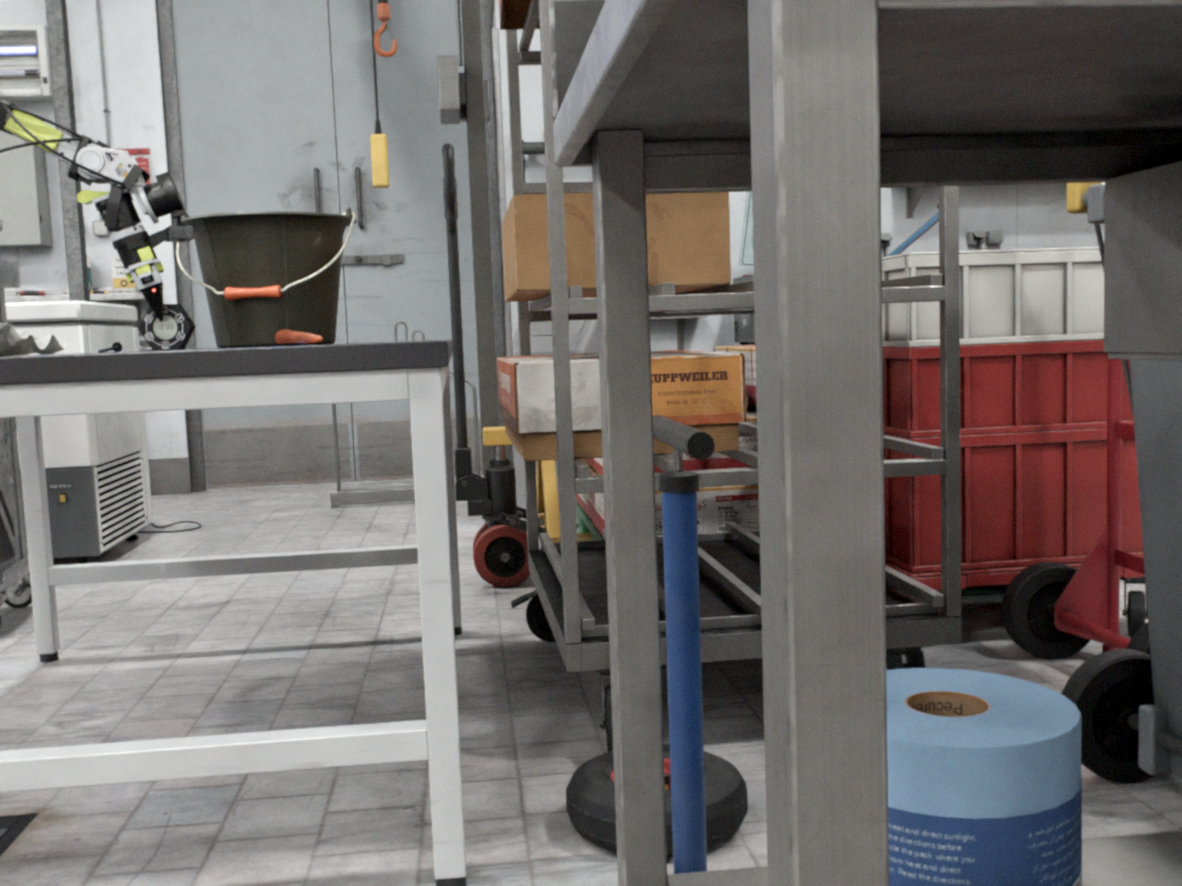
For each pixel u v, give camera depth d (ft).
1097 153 3.283
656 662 3.254
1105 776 5.726
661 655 6.249
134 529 13.668
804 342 1.401
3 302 10.405
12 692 8.025
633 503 3.204
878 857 1.475
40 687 8.119
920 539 8.078
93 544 12.324
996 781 2.602
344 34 18.430
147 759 4.681
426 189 18.794
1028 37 2.261
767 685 1.541
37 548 8.683
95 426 12.403
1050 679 7.444
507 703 7.370
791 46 1.365
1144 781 5.773
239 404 4.588
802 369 1.404
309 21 18.355
